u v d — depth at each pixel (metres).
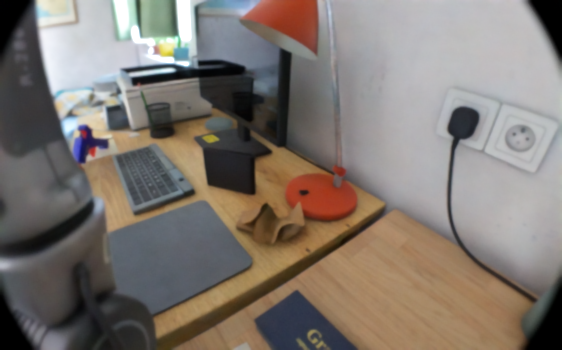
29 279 0.103
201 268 0.331
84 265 0.133
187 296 0.292
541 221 0.275
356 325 0.270
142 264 0.328
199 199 0.476
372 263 0.354
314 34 0.283
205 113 0.909
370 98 0.464
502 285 0.305
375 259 0.360
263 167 0.598
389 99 0.432
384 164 0.483
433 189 0.411
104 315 0.130
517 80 0.262
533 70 0.242
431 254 0.367
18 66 0.097
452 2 0.294
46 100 0.119
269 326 0.249
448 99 0.341
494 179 0.322
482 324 0.257
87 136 0.563
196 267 0.332
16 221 0.100
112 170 0.559
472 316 0.269
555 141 0.242
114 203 0.450
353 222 0.434
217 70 0.626
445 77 0.341
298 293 0.286
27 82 0.104
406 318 0.275
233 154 0.458
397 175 0.465
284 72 0.400
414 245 0.385
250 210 0.430
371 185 0.525
